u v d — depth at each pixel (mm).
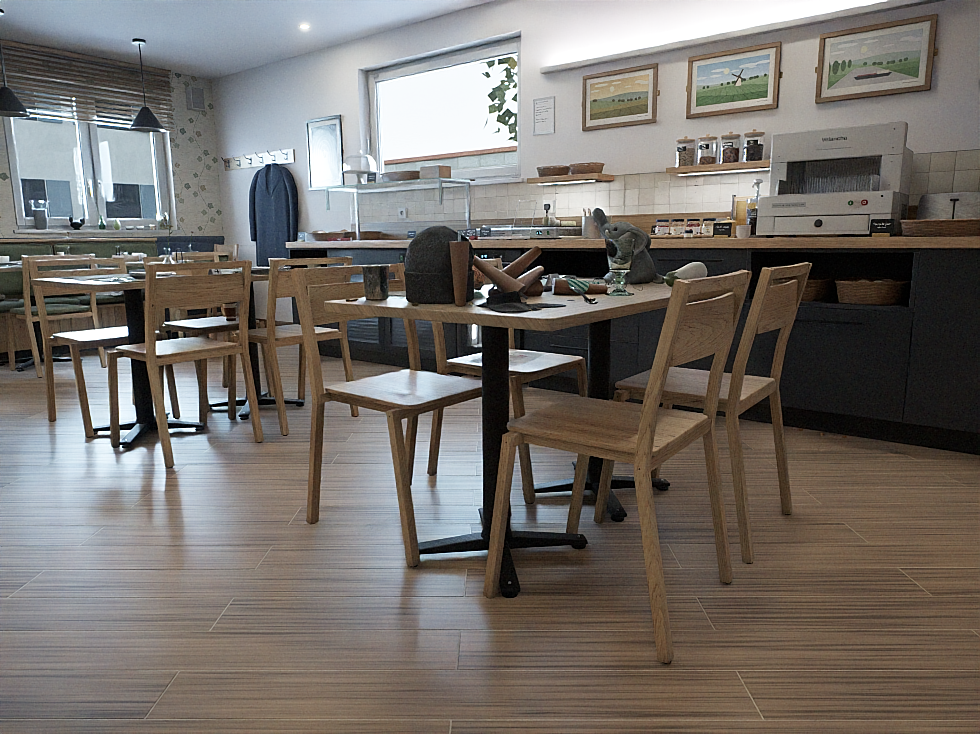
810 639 1572
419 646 1563
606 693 1395
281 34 5453
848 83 3480
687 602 1737
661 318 3586
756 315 1818
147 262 3842
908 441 3006
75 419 3596
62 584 1865
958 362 2809
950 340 2815
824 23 3518
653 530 1464
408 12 4957
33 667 1502
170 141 6690
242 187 6888
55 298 5686
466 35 4917
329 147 5978
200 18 5037
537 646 1558
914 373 2911
